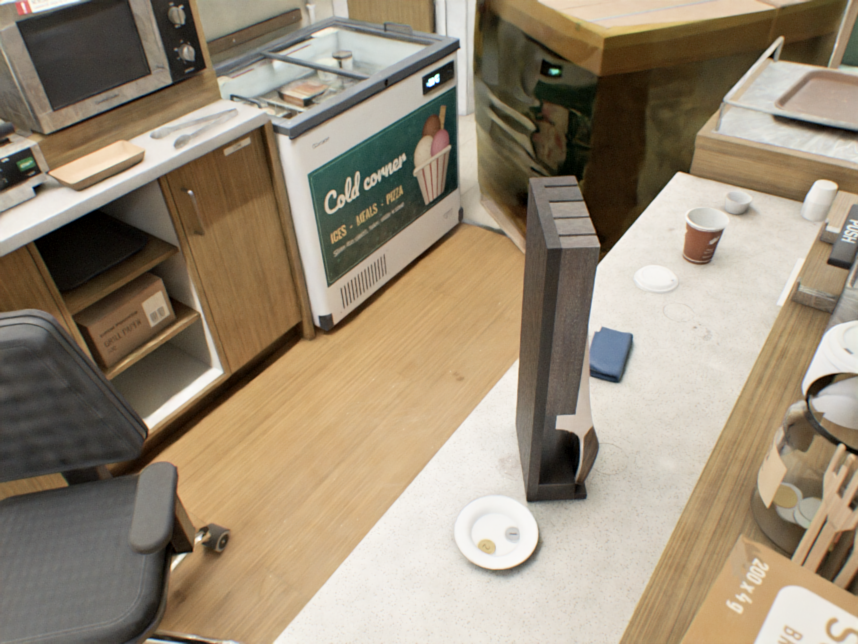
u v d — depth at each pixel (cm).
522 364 90.3
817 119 141.7
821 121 141.4
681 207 149.8
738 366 111.2
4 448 132.7
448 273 286.7
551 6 222.4
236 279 215.8
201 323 216.5
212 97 201.6
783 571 40.5
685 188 156.0
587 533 88.8
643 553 86.2
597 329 119.7
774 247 136.6
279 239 225.7
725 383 108.4
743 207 144.9
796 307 77.5
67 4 157.4
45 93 160.3
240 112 196.0
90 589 130.0
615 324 120.5
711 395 106.5
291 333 256.5
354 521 195.4
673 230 142.9
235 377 239.2
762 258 133.9
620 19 209.6
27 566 134.3
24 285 159.4
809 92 169.1
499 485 95.1
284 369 245.6
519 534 88.4
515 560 84.8
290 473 209.6
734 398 105.8
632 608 80.8
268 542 191.4
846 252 74.8
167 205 185.7
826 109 161.0
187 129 188.4
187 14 183.3
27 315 122.0
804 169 145.6
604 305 124.7
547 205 71.3
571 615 80.5
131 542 122.7
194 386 224.1
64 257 193.3
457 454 99.7
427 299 273.6
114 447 138.9
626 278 130.7
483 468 97.5
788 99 165.5
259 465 212.5
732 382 108.5
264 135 203.0
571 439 93.4
